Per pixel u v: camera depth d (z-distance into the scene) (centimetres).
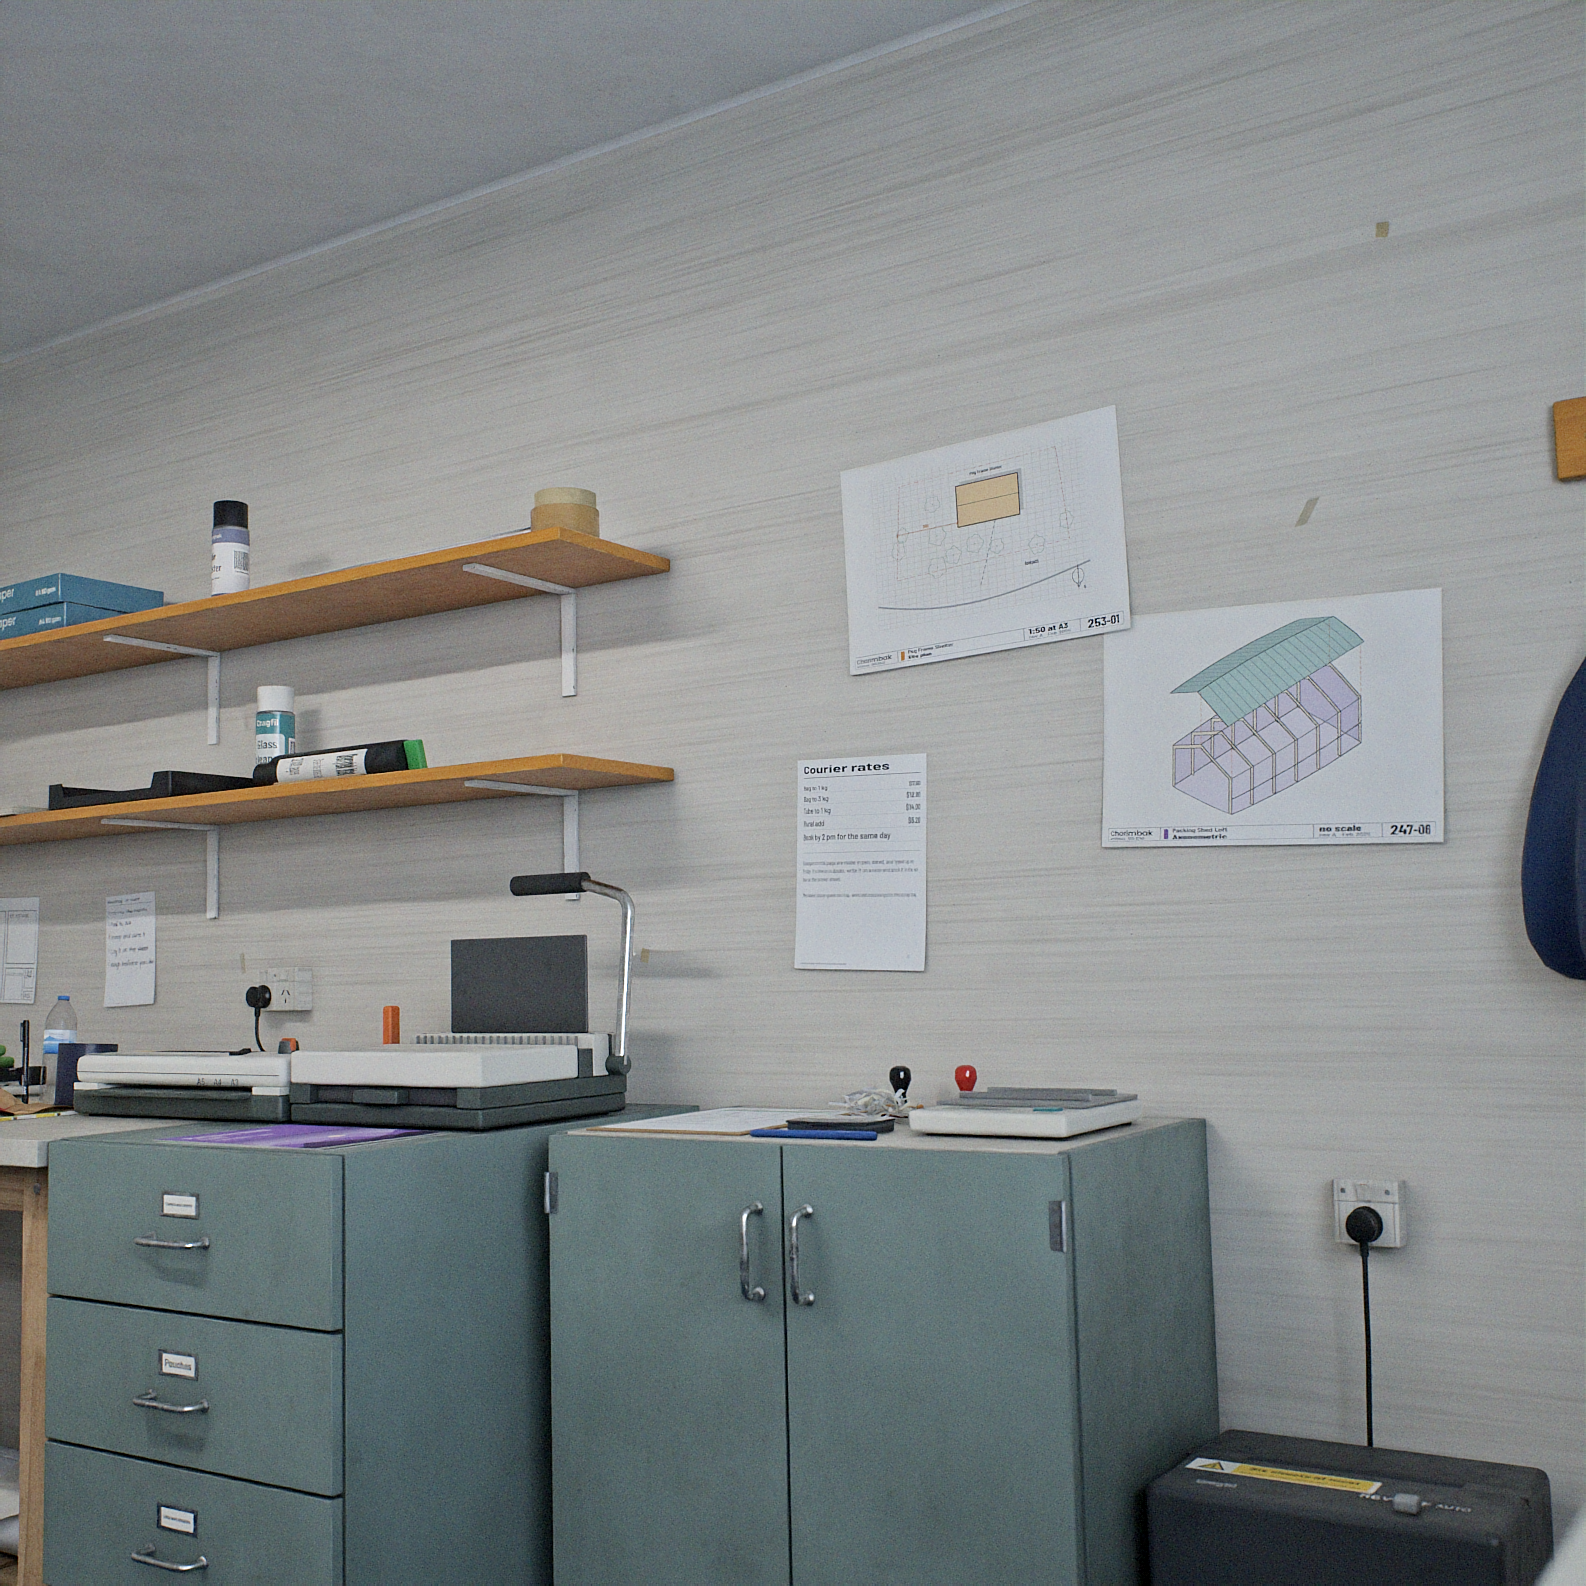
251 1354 200.4
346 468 305.2
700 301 264.6
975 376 237.9
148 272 320.5
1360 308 209.7
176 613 287.4
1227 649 215.9
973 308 238.7
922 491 241.2
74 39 240.7
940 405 240.6
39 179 282.4
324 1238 195.1
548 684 276.5
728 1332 199.5
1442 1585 167.2
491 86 256.3
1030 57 236.3
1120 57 229.0
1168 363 222.7
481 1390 212.2
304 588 270.7
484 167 282.0
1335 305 211.4
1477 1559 165.7
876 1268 189.5
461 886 284.1
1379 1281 201.5
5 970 350.1
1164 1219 199.8
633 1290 207.2
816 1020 245.4
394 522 297.8
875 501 245.3
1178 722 218.8
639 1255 207.1
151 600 322.4
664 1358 204.2
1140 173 226.5
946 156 242.6
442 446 292.7
